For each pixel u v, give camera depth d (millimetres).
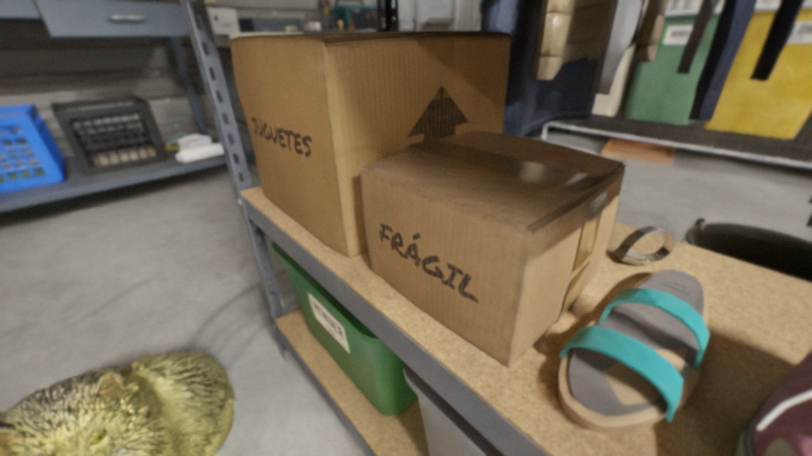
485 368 326
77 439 469
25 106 1594
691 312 306
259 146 599
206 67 602
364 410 664
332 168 422
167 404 608
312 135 428
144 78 1997
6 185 1426
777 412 227
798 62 1618
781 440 222
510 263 280
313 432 751
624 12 535
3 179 1438
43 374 901
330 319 641
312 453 714
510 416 285
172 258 1352
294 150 480
